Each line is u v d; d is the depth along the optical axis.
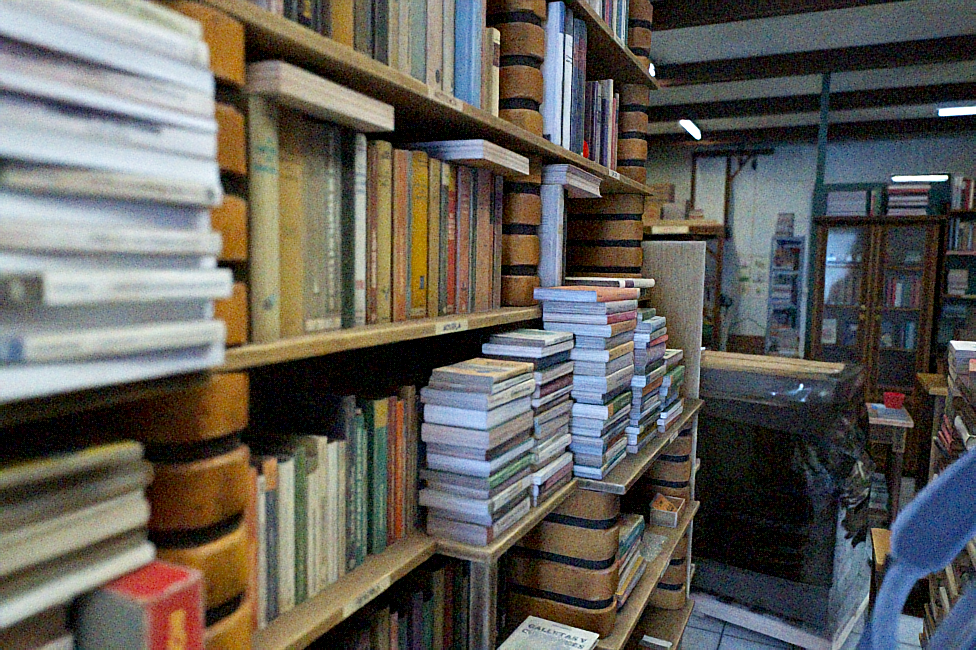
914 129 7.607
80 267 0.479
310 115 0.831
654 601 2.289
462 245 1.223
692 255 2.266
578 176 1.586
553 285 1.537
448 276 1.191
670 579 2.262
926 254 5.232
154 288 0.519
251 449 0.885
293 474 0.855
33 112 0.448
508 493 1.124
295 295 0.812
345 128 0.890
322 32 0.890
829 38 5.029
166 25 0.543
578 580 1.436
